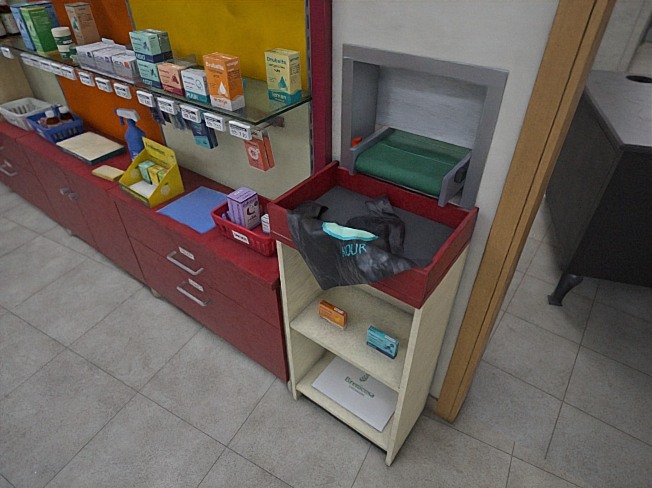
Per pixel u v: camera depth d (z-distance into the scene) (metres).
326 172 1.149
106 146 1.858
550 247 2.301
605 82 2.034
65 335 1.835
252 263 1.262
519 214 0.927
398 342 1.154
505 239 0.981
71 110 2.160
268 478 1.359
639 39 3.331
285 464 1.394
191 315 1.792
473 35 0.806
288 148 1.301
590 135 1.864
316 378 1.546
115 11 1.483
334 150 1.181
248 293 1.346
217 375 1.670
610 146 1.627
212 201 1.540
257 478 1.359
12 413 1.542
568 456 1.405
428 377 1.342
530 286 2.059
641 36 3.351
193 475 1.367
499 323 1.873
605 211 1.654
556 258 2.226
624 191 1.585
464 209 1.007
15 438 1.466
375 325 1.286
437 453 1.419
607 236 1.717
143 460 1.406
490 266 1.046
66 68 1.375
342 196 1.170
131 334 1.838
